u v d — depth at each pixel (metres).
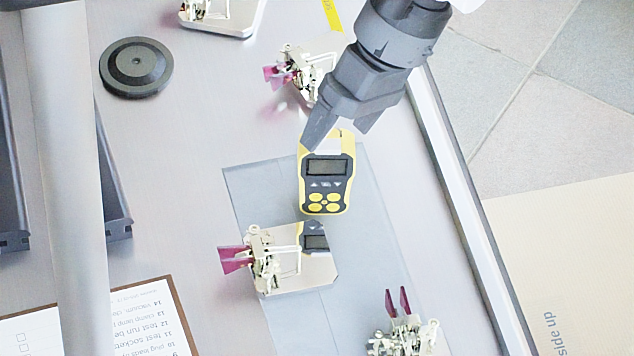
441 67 3.599
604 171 3.462
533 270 3.321
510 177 3.447
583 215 3.397
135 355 2.188
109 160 2.312
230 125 2.405
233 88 2.442
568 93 3.570
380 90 2.085
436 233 2.313
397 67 2.066
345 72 2.069
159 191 2.339
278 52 2.482
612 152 3.489
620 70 3.609
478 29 3.660
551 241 3.360
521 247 3.350
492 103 3.550
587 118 3.536
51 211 1.322
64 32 1.167
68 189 1.292
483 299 2.259
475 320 2.239
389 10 1.987
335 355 2.202
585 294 3.294
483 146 3.488
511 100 3.558
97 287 1.397
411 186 2.356
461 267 2.284
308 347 2.208
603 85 3.585
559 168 3.463
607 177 3.450
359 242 2.301
